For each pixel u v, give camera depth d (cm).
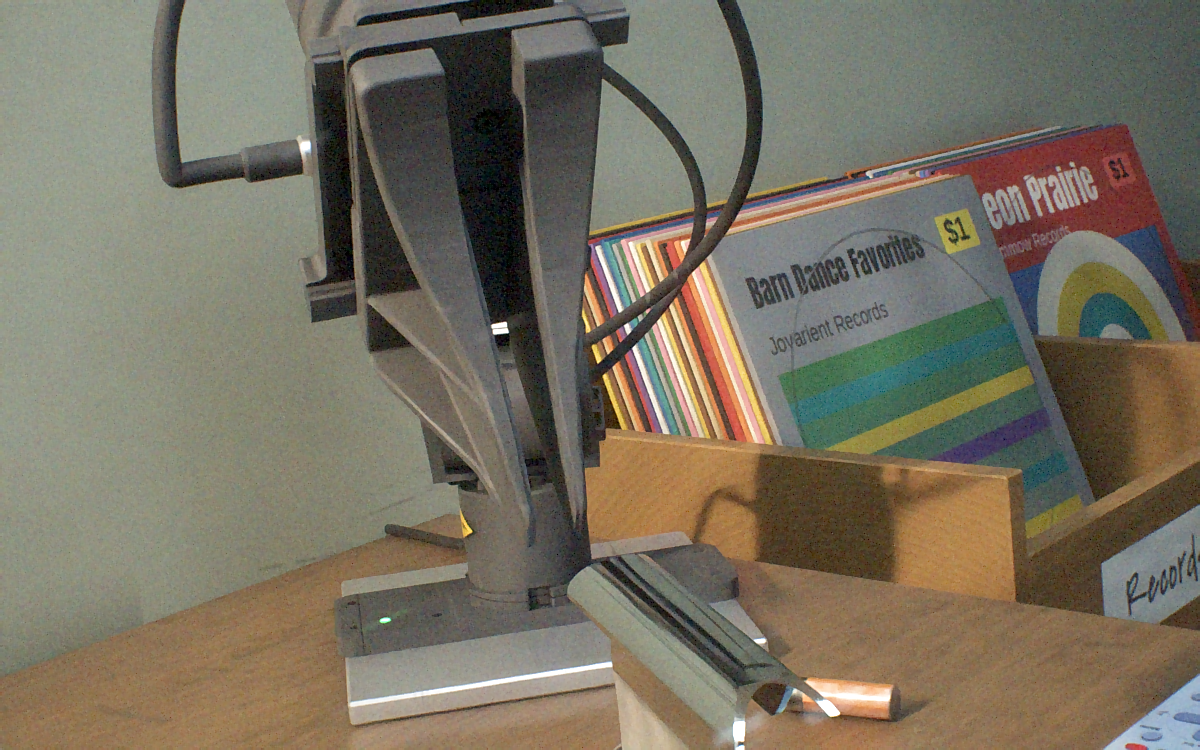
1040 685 77.2
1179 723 66.6
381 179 43.2
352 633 87.2
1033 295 143.6
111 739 82.8
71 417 96.0
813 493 108.2
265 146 47.1
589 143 44.4
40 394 94.6
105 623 98.3
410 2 43.9
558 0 121.0
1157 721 67.0
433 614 88.8
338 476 109.5
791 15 139.7
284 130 105.1
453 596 91.2
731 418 114.5
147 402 99.4
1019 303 134.0
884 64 149.2
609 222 125.9
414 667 84.5
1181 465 115.3
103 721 85.3
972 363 127.9
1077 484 132.4
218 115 101.7
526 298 46.5
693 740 34.0
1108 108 177.8
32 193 93.6
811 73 142.0
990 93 161.6
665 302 89.9
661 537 101.0
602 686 82.5
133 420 98.8
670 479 115.9
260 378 104.9
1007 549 99.7
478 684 81.6
